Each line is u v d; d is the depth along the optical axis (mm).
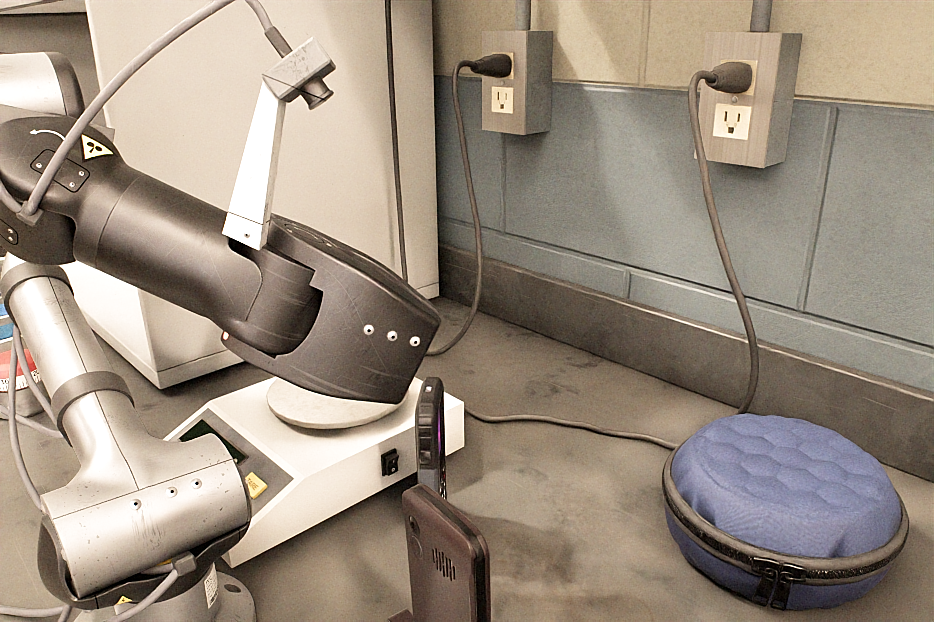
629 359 837
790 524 464
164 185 415
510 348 897
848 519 462
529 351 888
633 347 828
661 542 556
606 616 486
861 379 643
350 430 612
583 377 821
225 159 764
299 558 543
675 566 531
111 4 644
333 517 589
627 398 774
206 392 794
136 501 402
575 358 868
